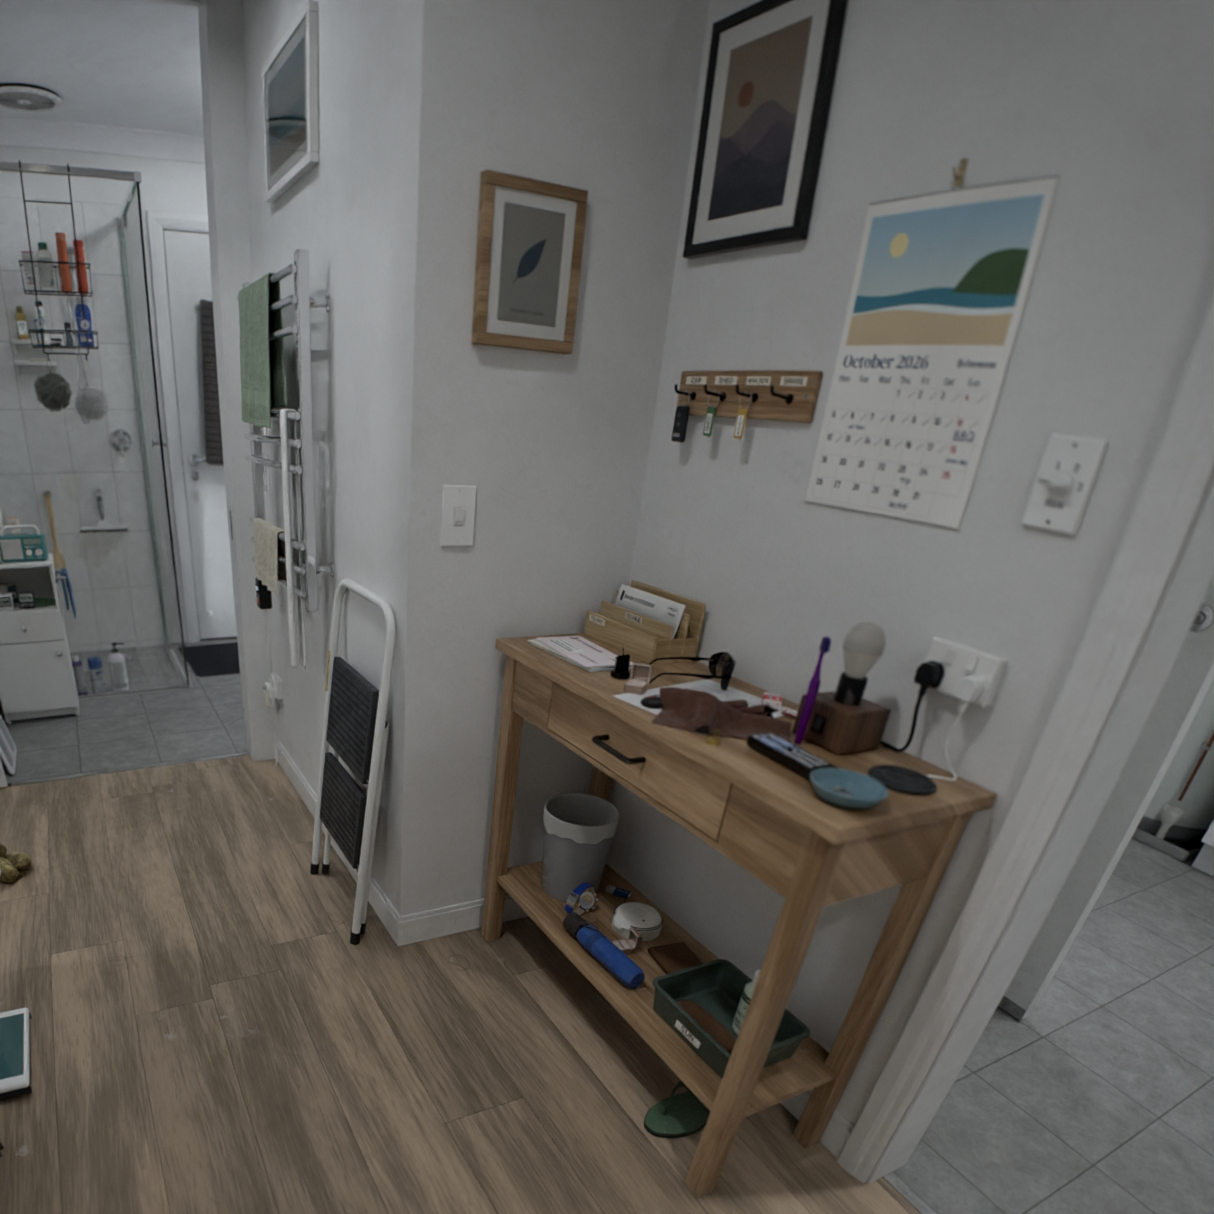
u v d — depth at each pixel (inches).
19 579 124.44
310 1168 55.81
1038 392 36.08
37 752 118.00
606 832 69.04
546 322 54.03
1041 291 34.64
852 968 54.70
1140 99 28.49
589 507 63.88
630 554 67.88
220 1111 59.88
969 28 33.66
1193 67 26.50
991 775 42.87
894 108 38.39
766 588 55.29
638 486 64.73
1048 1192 55.84
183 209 133.50
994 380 37.71
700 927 69.47
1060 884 43.70
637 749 52.30
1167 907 94.31
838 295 44.77
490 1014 71.33
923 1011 49.08
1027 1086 65.68
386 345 55.93
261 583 95.44
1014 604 39.74
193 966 75.10
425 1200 54.00
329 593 80.16
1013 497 38.51
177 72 99.65
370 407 60.96
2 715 130.58
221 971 74.68
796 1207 54.54
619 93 48.17
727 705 48.94
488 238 49.40
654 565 65.79
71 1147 55.98
